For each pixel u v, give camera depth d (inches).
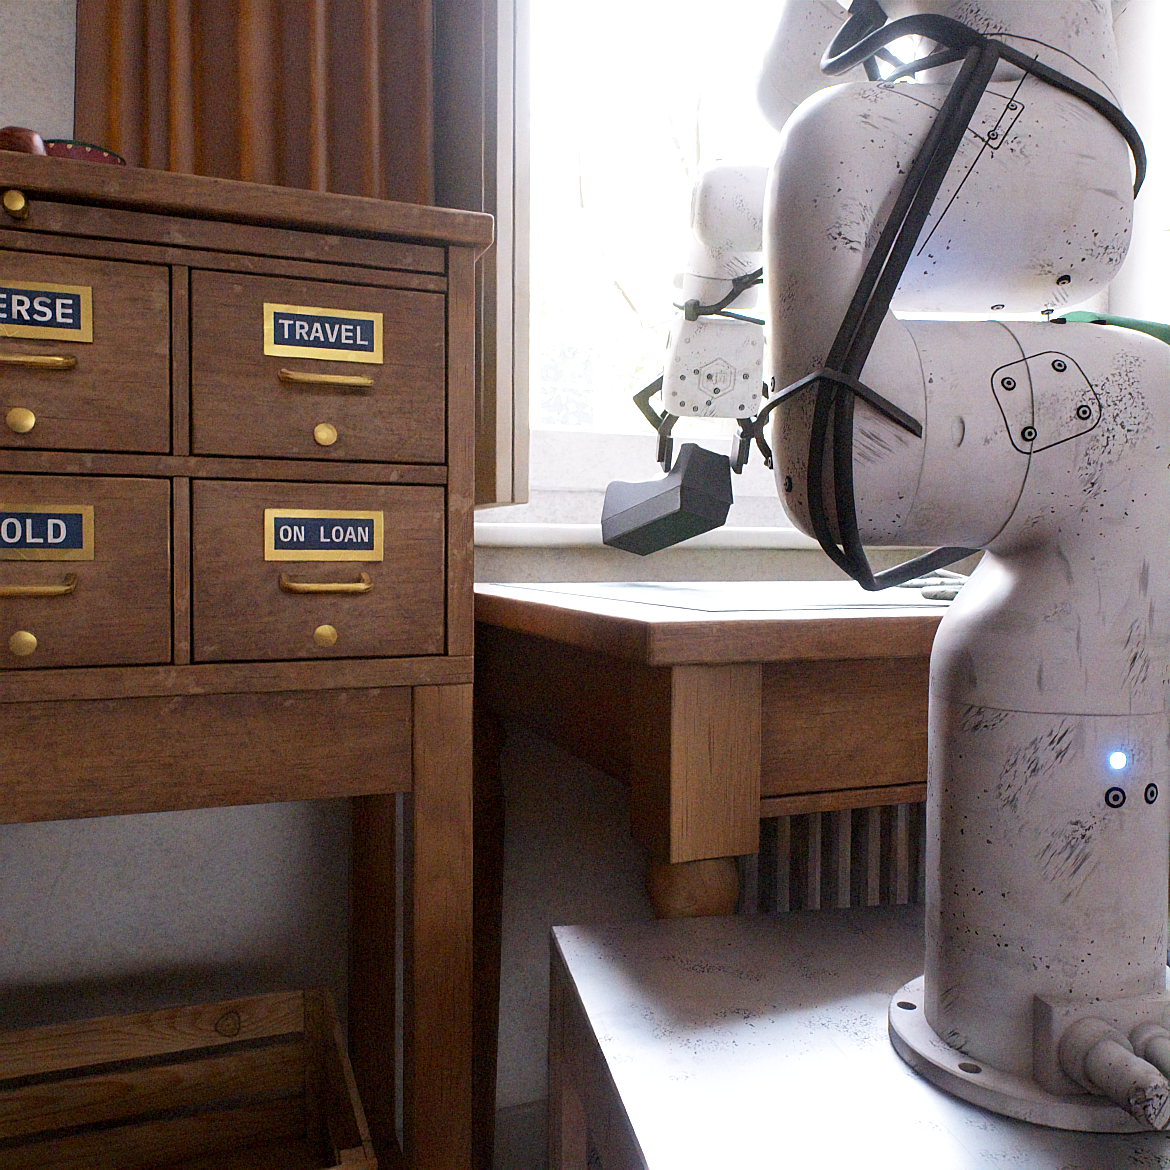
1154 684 15.20
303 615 24.07
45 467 22.03
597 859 49.89
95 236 22.28
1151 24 66.54
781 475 16.28
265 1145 35.33
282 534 23.76
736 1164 13.81
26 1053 32.73
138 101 40.10
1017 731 15.38
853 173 15.27
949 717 16.39
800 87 27.06
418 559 25.04
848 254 15.03
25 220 21.72
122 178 21.95
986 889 15.75
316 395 24.03
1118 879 15.09
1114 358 15.13
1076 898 15.11
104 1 37.02
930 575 44.11
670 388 39.33
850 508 14.88
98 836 41.70
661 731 23.73
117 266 22.39
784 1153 14.07
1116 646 14.96
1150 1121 13.31
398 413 24.75
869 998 18.98
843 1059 16.69
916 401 14.64
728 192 33.02
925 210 14.75
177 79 37.99
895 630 24.03
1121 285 68.82
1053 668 15.09
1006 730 15.47
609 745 28.90
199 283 23.02
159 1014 34.15
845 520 15.01
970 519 15.45
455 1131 25.82
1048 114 15.86
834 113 15.73
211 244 23.09
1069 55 16.23
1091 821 15.04
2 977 40.58
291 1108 35.84
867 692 25.45
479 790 43.45
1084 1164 13.85
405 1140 26.47
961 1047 16.17
